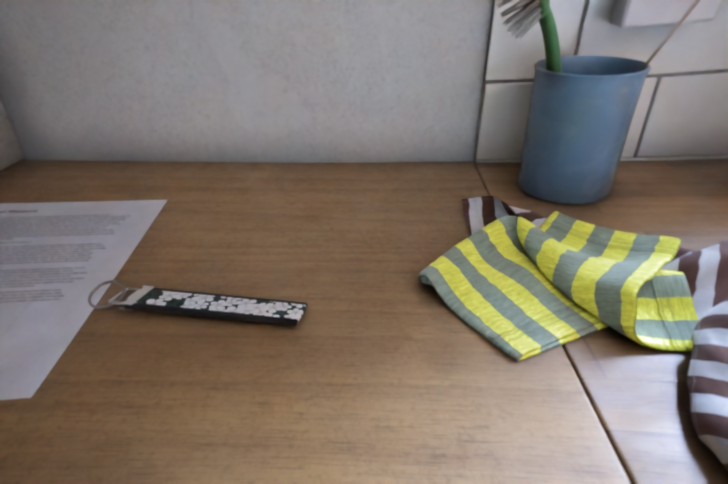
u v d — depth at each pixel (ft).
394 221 1.726
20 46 2.074
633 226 1.658
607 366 1.113
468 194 1.905
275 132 2.191
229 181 2.062
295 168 2.179
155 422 1.003
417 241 1.602
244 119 2.169
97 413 1.028
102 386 1.091
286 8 1.949
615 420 0.990
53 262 1.533
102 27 2.019
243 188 1.998
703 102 2.037
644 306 1.235
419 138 2.175
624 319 1.159
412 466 0.905
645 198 1.835
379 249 1.563
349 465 0.908
